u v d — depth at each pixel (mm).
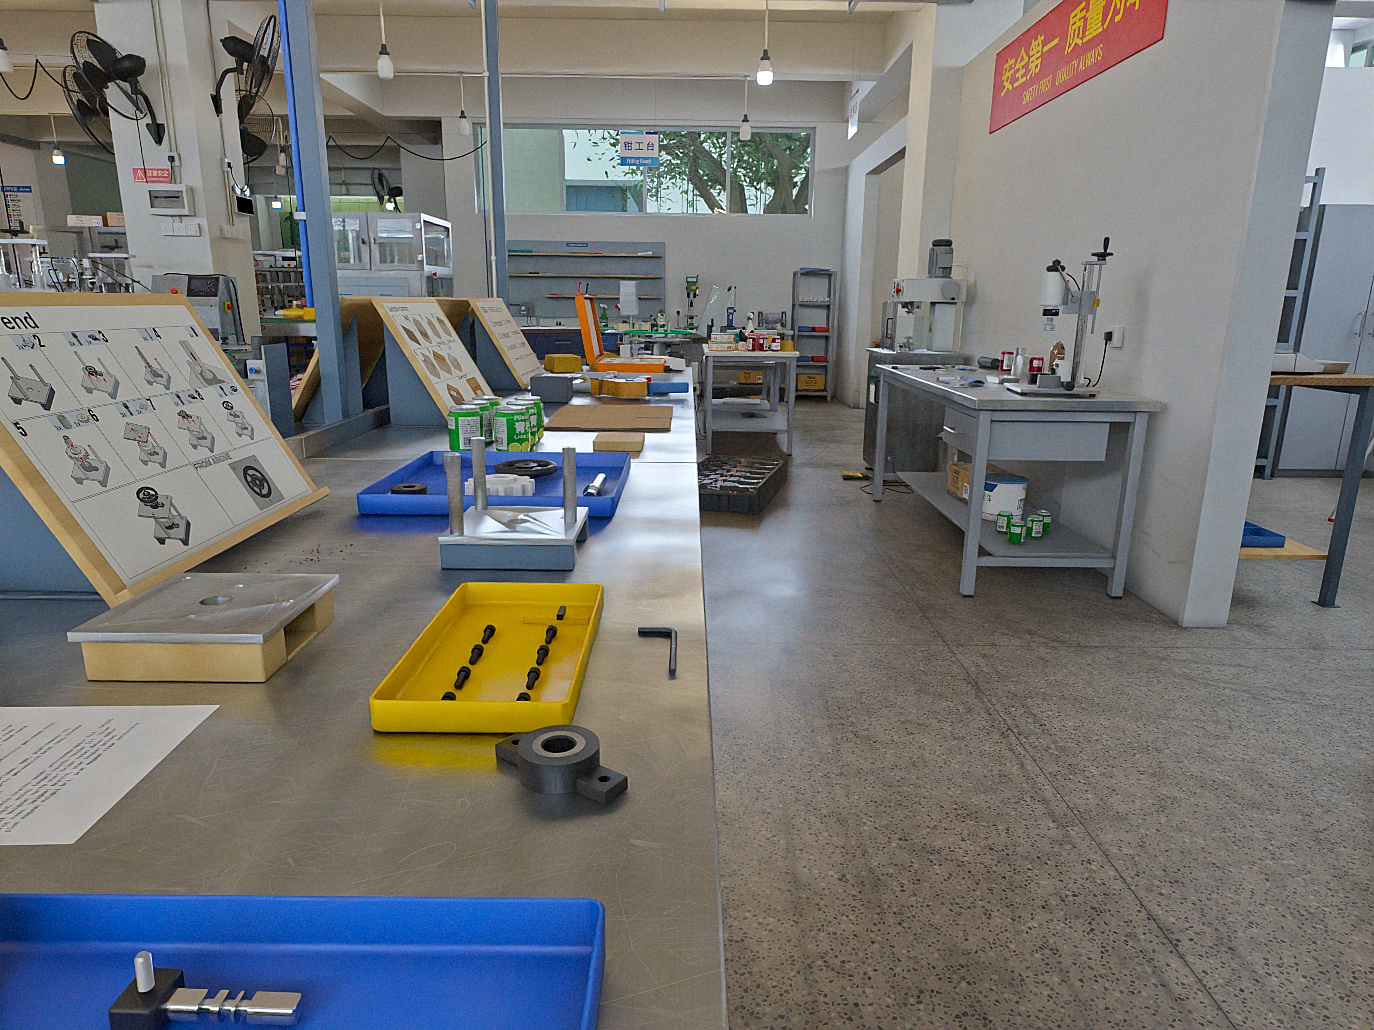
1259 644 3017
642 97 9859
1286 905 1701
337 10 7616
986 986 1489
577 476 1464
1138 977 1514
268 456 1171
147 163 6023
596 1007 353
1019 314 4771
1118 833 1926
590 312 3520
